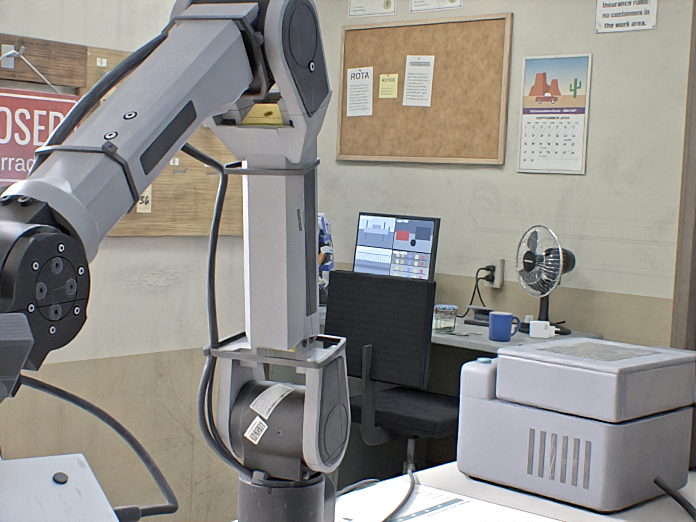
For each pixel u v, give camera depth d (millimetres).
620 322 4124
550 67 4288
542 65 4311
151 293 2267
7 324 426
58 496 446
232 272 2429
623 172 4101
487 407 1187
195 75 643
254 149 773
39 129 1994
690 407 1196
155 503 2321
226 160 2368
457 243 4610
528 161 4364
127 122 603
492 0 4465
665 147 3989
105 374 2198
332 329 3859
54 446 2123
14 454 2059
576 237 4238
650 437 1130
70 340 534
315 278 804
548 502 1140
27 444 2078
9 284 496
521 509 1111
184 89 632
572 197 4245
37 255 508
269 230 781
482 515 1071
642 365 1109
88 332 2160
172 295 2309
